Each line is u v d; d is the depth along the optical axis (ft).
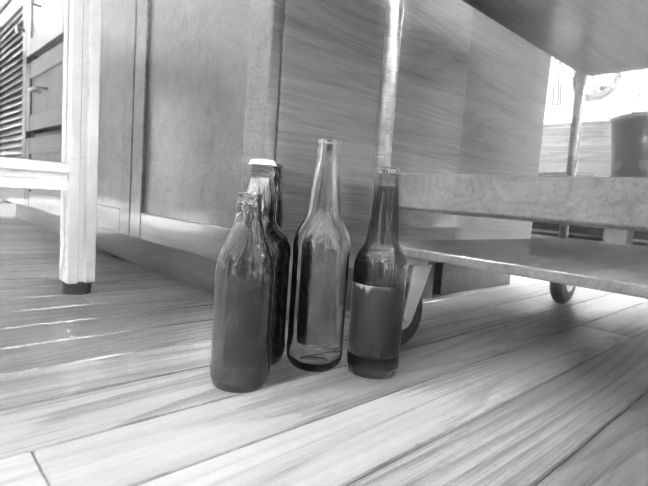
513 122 3.771
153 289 2.988
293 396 1.564
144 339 2.024
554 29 2.680
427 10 2.841
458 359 2.061
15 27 5.503
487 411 1.561
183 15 2.772
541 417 1.538
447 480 1.149
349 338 1.813
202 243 2.607
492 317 2.892
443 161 3.140
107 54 3.673
